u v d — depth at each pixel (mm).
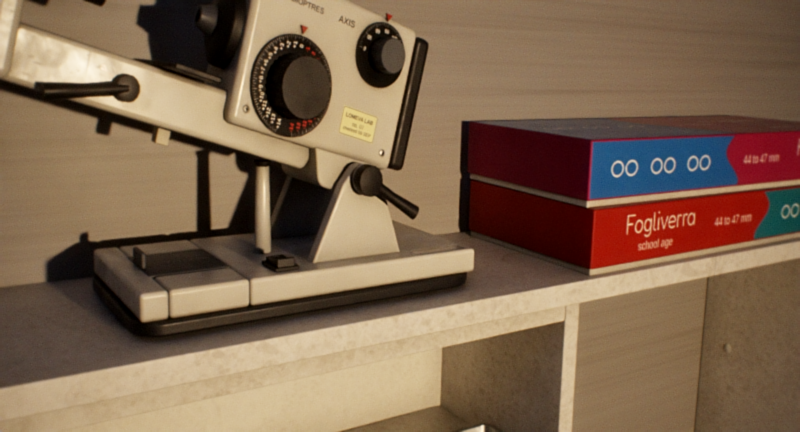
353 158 654
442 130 883
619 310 1099
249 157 759
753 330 1145
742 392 1166
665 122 972
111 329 566
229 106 591
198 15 604
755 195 884
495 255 815
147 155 704
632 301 1112
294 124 613
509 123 875
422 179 877
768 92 1223
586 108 1005
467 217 921
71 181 671
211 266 607
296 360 574
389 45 631
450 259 682
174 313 550
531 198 808
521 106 943
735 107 1181
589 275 753
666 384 1184
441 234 903
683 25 1088
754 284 1138
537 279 733
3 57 504
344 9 628
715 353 1200
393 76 658
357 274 631
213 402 768
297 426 825
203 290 560
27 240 659
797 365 1092
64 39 529
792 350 1097
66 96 521
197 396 551
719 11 1127
